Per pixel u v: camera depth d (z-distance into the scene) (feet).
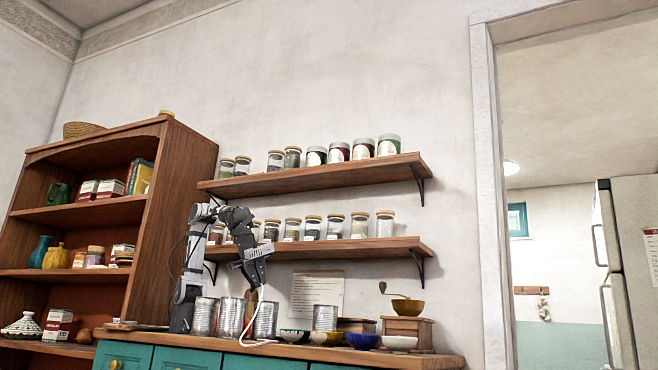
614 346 7.596
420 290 4.550
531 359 13.491
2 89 8.816
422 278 4.506
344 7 6.492
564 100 9.840
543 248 14.368
